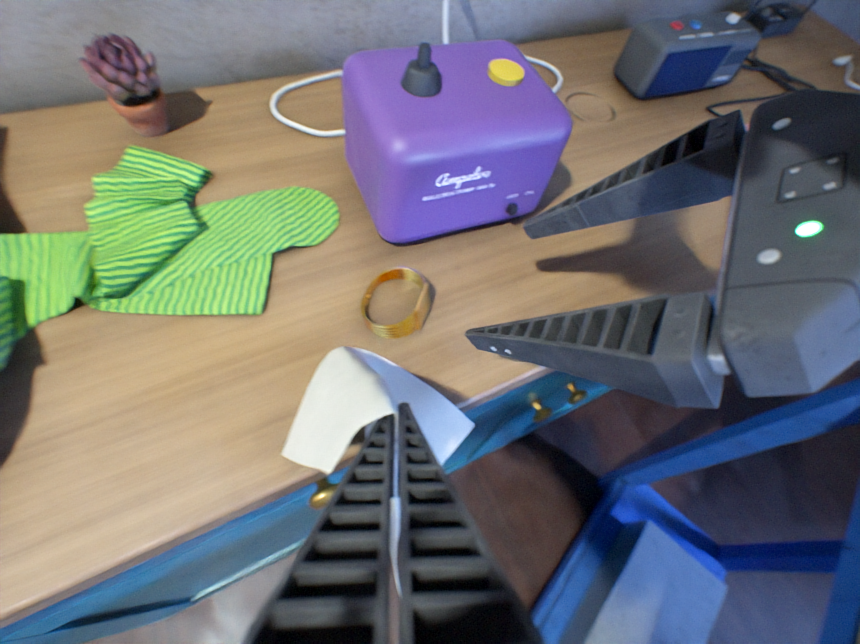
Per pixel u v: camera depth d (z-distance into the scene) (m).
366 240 0.393
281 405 0.309
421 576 0.110
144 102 0.392
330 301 0.356
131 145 0.408
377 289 0.369
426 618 0.101
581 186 0.474
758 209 0.154
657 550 0.880
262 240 0.368
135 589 0.499
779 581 1.127
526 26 0.606
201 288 0.340
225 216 0.380
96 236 0.343
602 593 0.855
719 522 1.180
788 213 0.144
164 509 0.266
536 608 0.917
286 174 0.419
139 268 0.325
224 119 0.444
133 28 0.409
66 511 0.259
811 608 1.106
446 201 0.354
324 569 0.108
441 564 0.111
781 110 0.183
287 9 0.454
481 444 0.879
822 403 0.593
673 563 0.872
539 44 0.613
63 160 0.387
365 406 0.184
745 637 1.051
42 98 0.421
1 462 0.266
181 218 0.358
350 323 0.349
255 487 0.280
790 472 1.285
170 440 0.286
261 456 0.290
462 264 0.396
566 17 0.625
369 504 0.140
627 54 0.559
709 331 0.149
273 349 0.329
